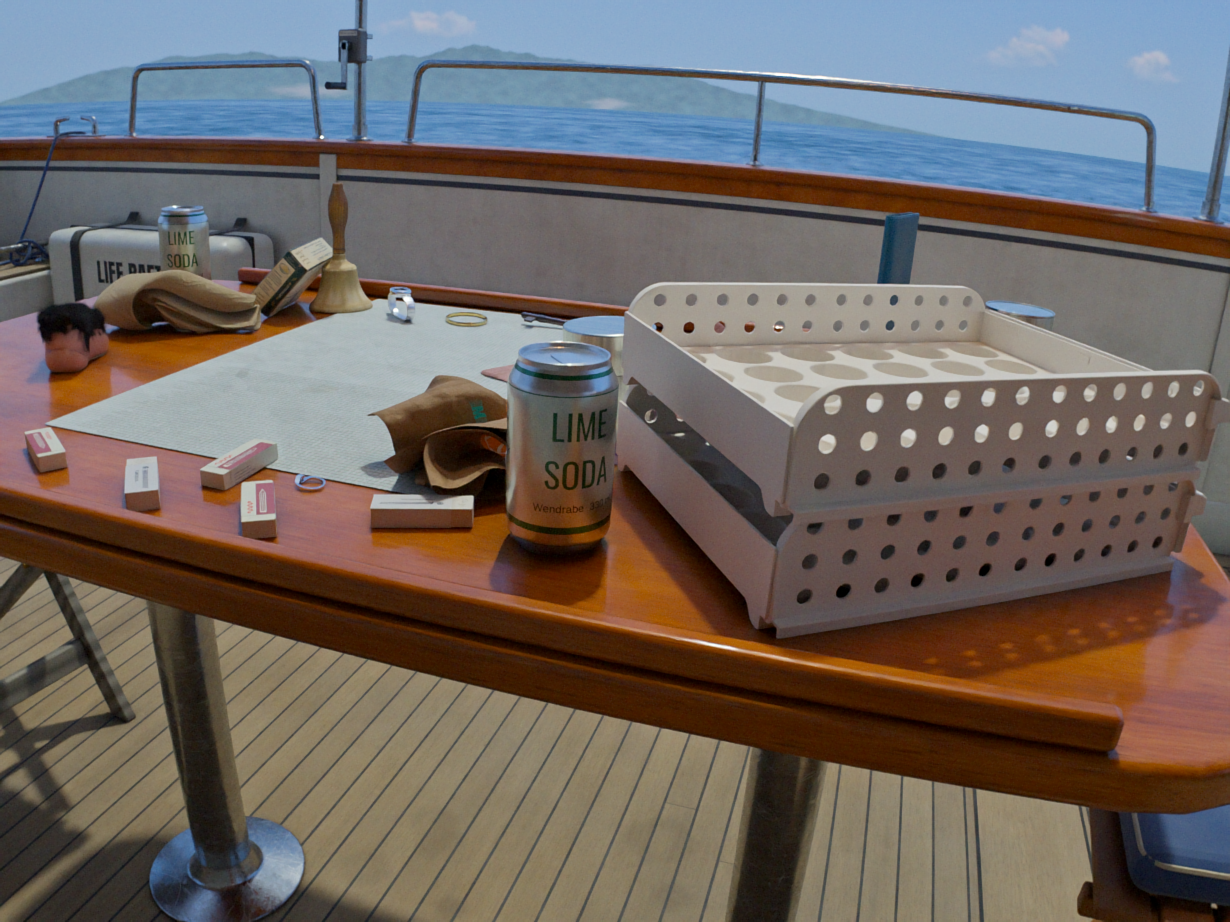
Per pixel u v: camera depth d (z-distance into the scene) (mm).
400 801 1384
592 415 540
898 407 481
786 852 893
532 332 1114
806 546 493
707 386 550
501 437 673
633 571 563
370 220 2787
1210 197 2172
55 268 2831
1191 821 687
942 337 774
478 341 1059
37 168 3079
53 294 2876
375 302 1227
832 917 1215
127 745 1433
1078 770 411
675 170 2478
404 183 2718
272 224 2884
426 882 1234
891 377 656
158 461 674
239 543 514
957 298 765
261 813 1327
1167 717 439
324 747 1488
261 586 516
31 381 838
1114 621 531
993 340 770
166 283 1007
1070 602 552
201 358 940
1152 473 560
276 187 2839
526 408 539
